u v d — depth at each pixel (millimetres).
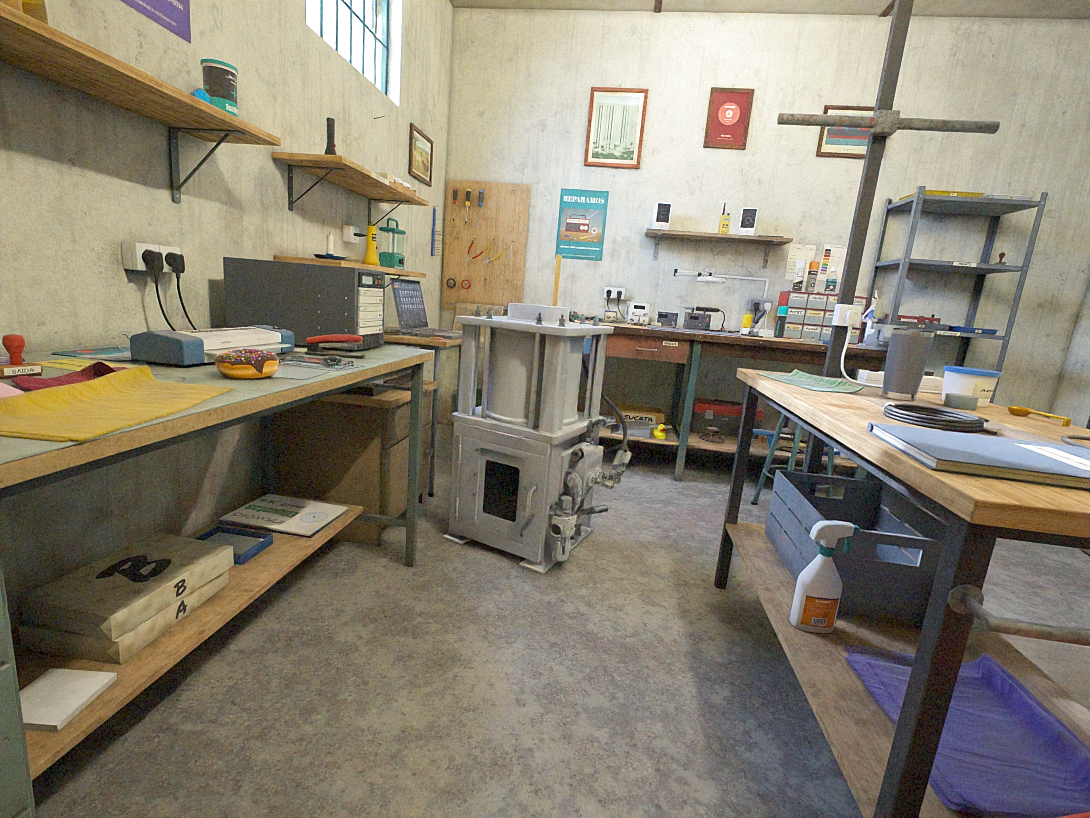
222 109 1347
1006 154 2912
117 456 671
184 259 1434
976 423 957
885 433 827
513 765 1066
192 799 943
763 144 3073
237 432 1716
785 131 3044
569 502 1774
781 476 1612
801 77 2981
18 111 1013
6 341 820
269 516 1632
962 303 3082
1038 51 2804
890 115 1516
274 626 1425
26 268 1057
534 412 1794
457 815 955
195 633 1103
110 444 611
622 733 1169
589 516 2159
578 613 1603
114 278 1242
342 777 1009
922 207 2904
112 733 1061
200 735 1073
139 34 1237
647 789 1039
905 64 2899
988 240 2996
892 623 1255
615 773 1068
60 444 558
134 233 1280
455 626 1490
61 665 986
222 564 1236
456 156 3332
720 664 1426
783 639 1157
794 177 3082
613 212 3262
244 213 1639
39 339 1095
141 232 1298
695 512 2482
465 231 3395
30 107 1032
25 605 1012
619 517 2348
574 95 3167
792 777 1094
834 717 941
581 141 3210
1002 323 3072
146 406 722
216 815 919
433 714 1177
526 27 3134
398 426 1912
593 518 2313
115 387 789
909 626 1248
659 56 3063
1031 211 2946
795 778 1092
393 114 2555
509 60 3182
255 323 1493
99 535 1277
